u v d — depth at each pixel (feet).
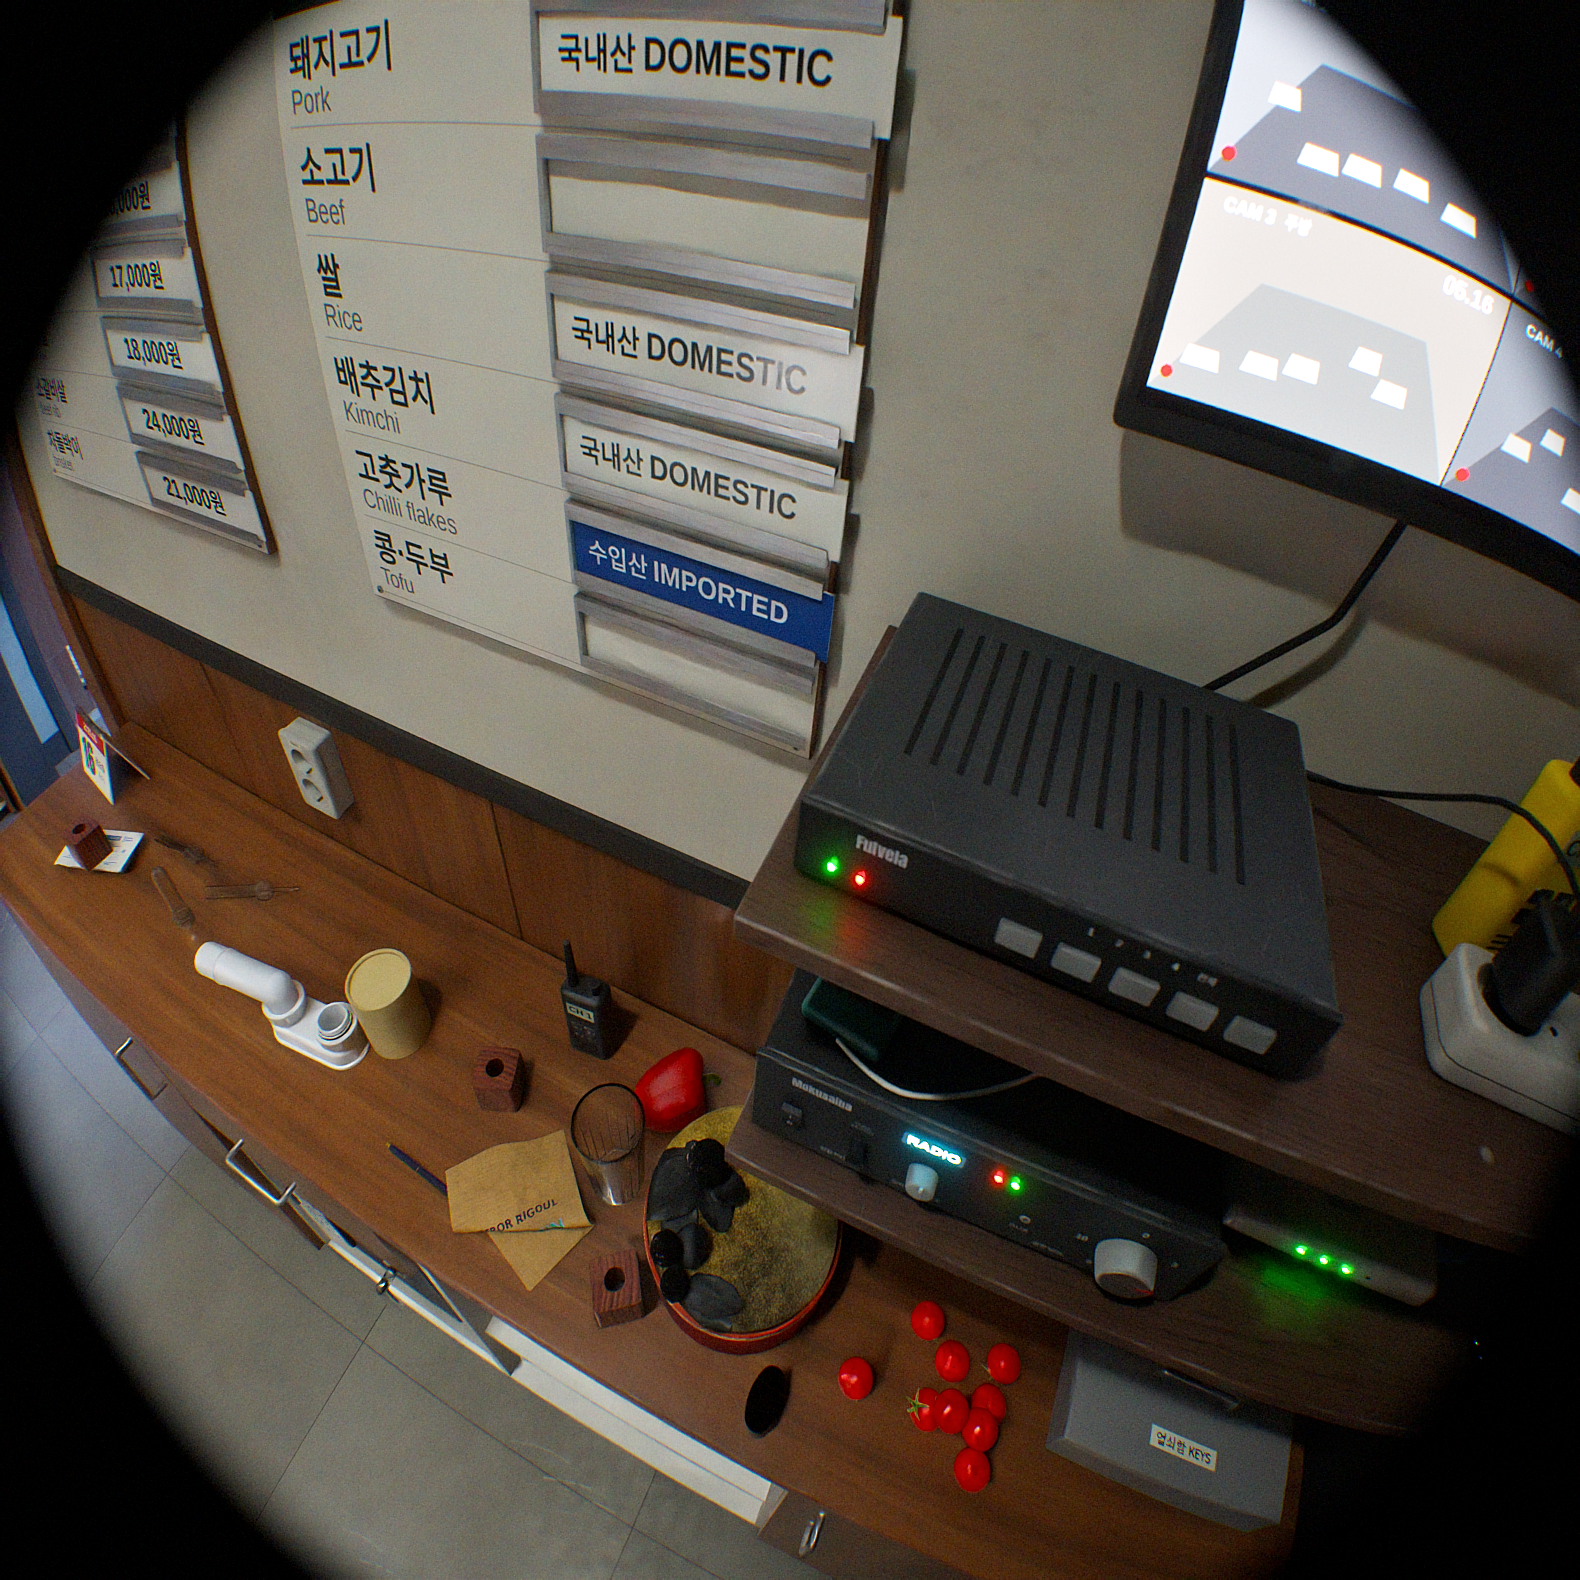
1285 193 0.981
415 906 3.508
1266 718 1.408
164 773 3.899
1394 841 1.444
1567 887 1.065
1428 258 0.936
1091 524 1.500
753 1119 1.702
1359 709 1.467
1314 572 1.369
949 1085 1.526
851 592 1.803
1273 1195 1.588
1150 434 1.254
